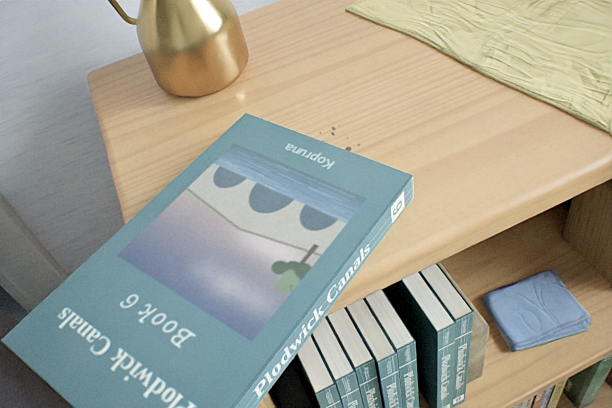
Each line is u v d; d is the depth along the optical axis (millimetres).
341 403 473
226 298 266
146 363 250
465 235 297
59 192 549
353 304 484
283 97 394
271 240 286
